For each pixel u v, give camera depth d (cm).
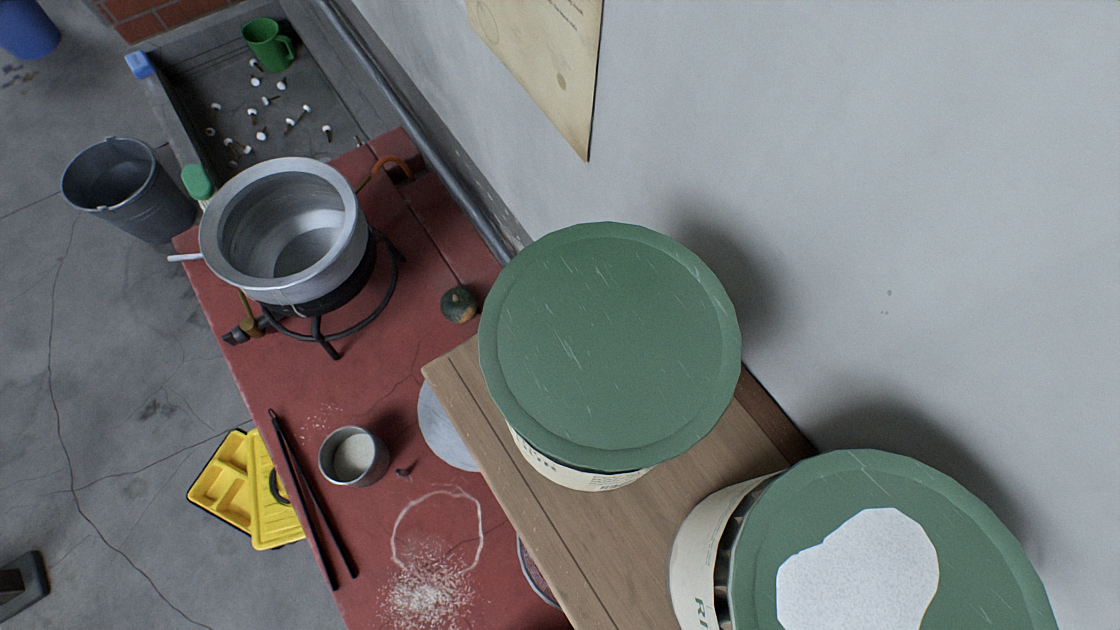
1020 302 21.2
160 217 186.8
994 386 24.3
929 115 20.4
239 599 153.4
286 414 99.3
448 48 65.8
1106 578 24.6
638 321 26.3
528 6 42.3
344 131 167.3
